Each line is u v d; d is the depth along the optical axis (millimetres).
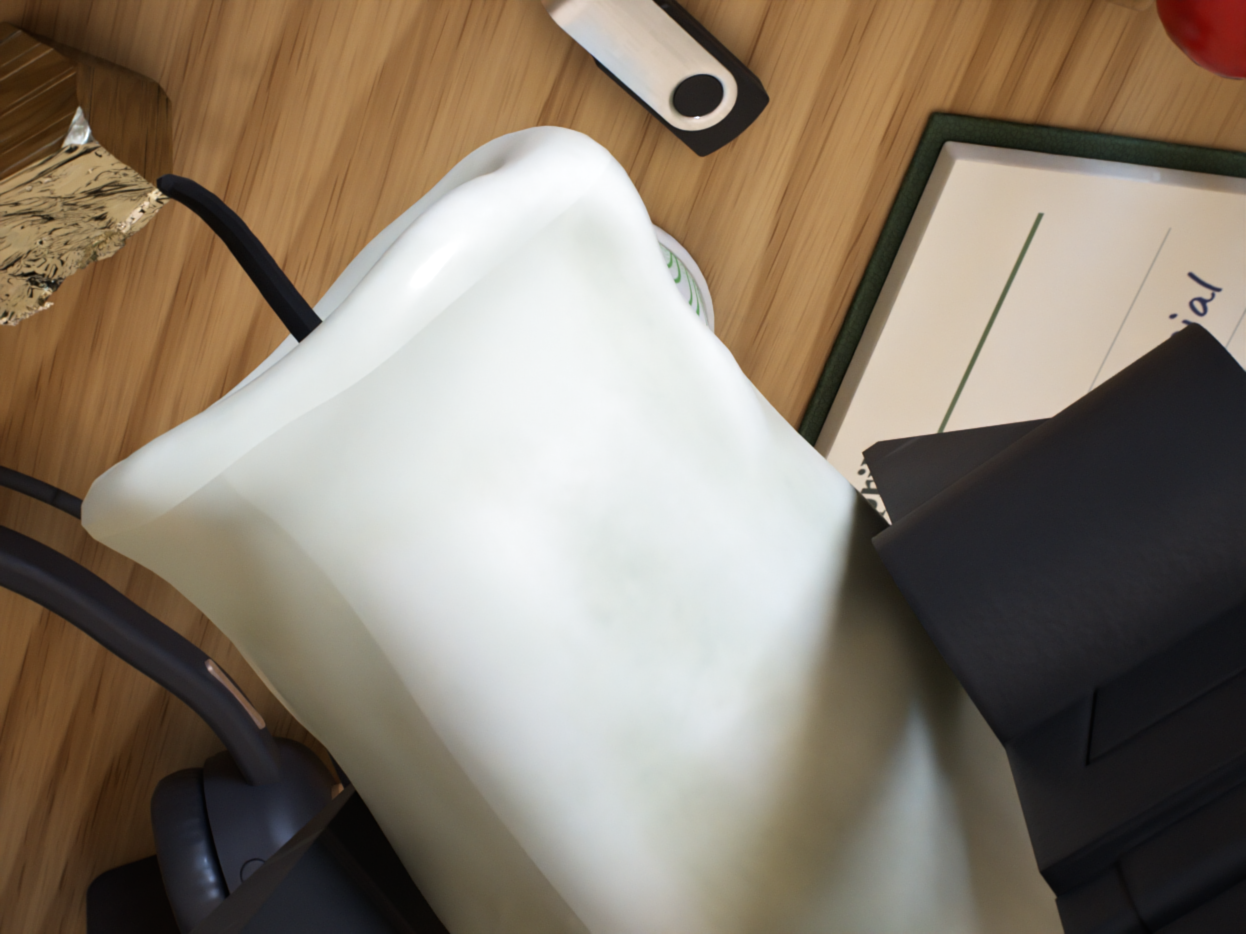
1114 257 557
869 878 172
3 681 575
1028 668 116
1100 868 105
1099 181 541
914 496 162
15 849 614
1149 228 554
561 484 165
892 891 172
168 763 607
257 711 602
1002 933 173
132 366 524
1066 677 115
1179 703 110
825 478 182
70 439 533
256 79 485
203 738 604
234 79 484
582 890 170
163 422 536
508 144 183
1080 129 545
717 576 170
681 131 507
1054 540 116
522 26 492
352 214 512
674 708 168
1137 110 545
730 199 534
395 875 193
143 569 563
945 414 577
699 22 502
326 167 503
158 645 541
